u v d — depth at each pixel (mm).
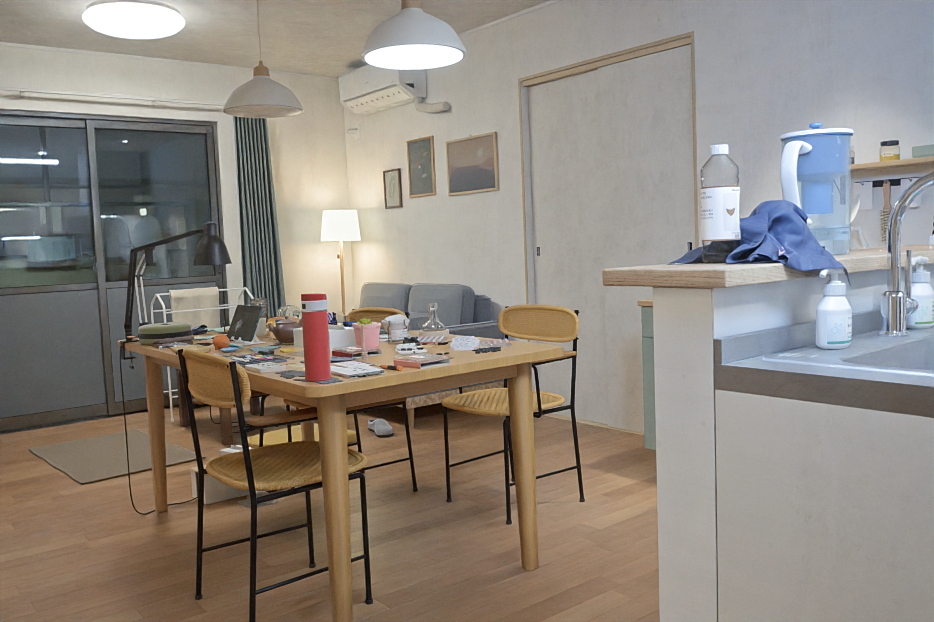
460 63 5184
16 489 3727
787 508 1179
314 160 6205
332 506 2106
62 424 5159
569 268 4648
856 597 1108
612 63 4236
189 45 5144
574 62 4420
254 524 2129
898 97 3119
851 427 1094
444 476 3663
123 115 5313
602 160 4348
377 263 6152
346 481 2128
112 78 5261
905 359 1391
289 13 4549
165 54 5345
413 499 3349
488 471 3713
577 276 4604
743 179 3675
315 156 6210
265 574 2630
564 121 4583
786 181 1552
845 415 1100
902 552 1054
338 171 6340
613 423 4442
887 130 3162
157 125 5488
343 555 2130
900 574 1058
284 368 2265
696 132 3850
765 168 3585
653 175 4093
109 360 5347
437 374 2197
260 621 2294
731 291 1279
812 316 1442
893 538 1062
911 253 1499
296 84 6087
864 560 1095
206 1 4262
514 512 3135
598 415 4566
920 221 3095
